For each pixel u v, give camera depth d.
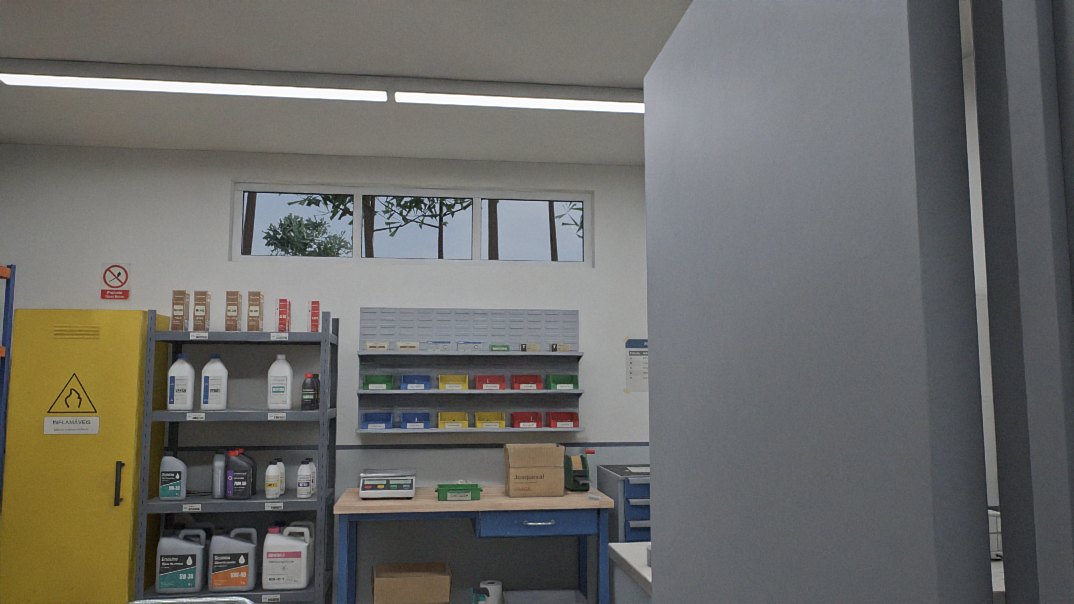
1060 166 0.479
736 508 0.895
